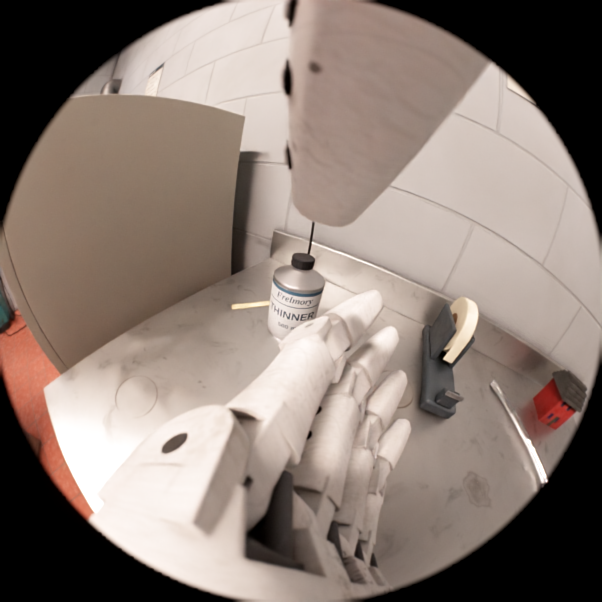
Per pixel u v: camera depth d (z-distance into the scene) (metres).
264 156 0.480
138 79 0.511
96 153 0.155
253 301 0.407
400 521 0.114
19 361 0.475
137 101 0.155
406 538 0.093
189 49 0.335
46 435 0.332
